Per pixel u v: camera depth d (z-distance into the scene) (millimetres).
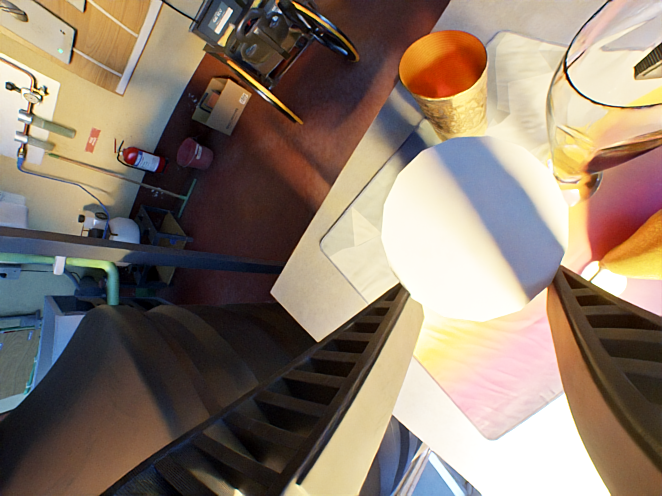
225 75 2171
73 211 1863
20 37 1273
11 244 314
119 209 2176
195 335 430
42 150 1518
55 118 1487
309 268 428
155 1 1462
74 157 1676
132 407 265
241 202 2022
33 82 1322
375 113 1507
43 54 1328
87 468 238
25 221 364
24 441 273
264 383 68
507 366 269
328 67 1733
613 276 222
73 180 1750
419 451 867
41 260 364
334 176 1610
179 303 2365
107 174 1859
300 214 1713
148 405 265
